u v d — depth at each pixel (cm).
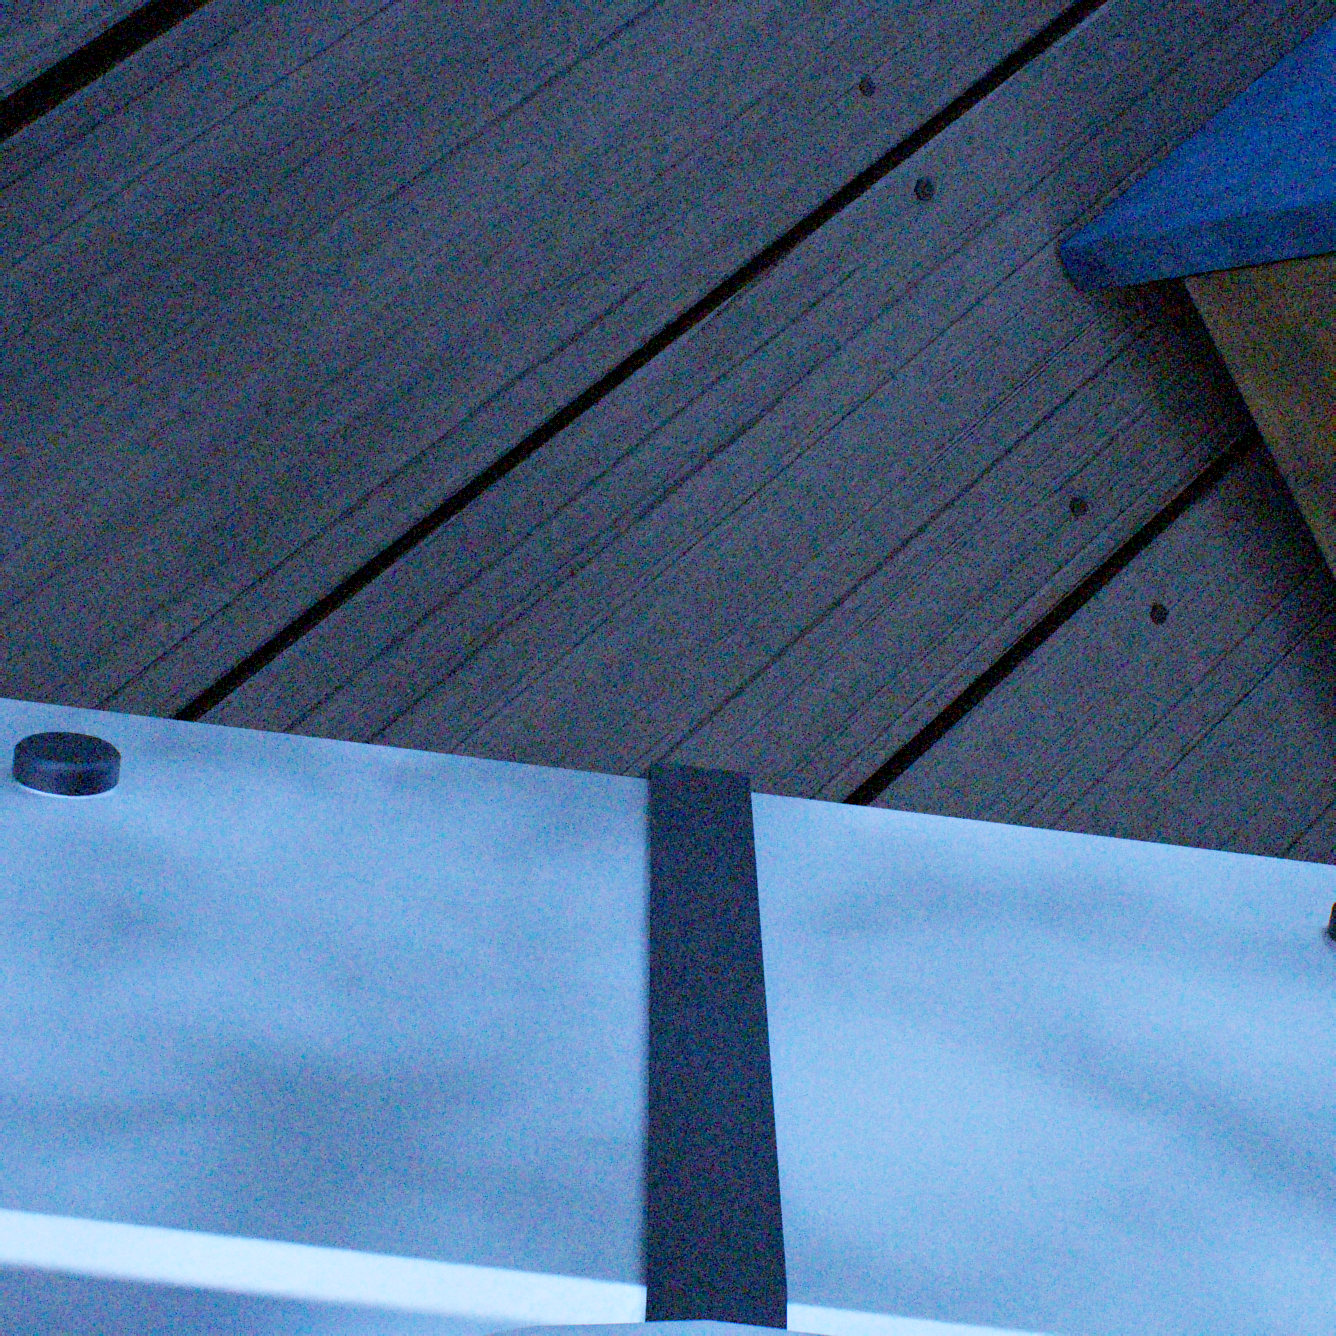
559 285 133.7
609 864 20.2
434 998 18.1
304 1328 15.3
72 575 122.2
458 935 18.9
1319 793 155.7
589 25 134.7
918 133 145.5
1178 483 151.3
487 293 131.9
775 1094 17.5
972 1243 16.2
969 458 144.8
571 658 133.6
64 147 122.3
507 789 21.2
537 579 132.9
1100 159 149.1
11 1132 16.0
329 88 128.2
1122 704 149.3
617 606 134.9
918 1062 18.1
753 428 138.7
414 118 130.2
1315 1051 19.0
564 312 133.8
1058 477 147.5
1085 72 148.8
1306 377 141.3
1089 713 148.2
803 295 140.2
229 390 125.7
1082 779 147.9
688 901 19.6
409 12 130.2
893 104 142.9
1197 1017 19.2
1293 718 154.9
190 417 124.8
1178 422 151.4
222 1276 15.2
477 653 131.3
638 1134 16.9
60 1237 15.3
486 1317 15.3
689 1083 17.3
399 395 129.6
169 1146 16.1
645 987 18.6
